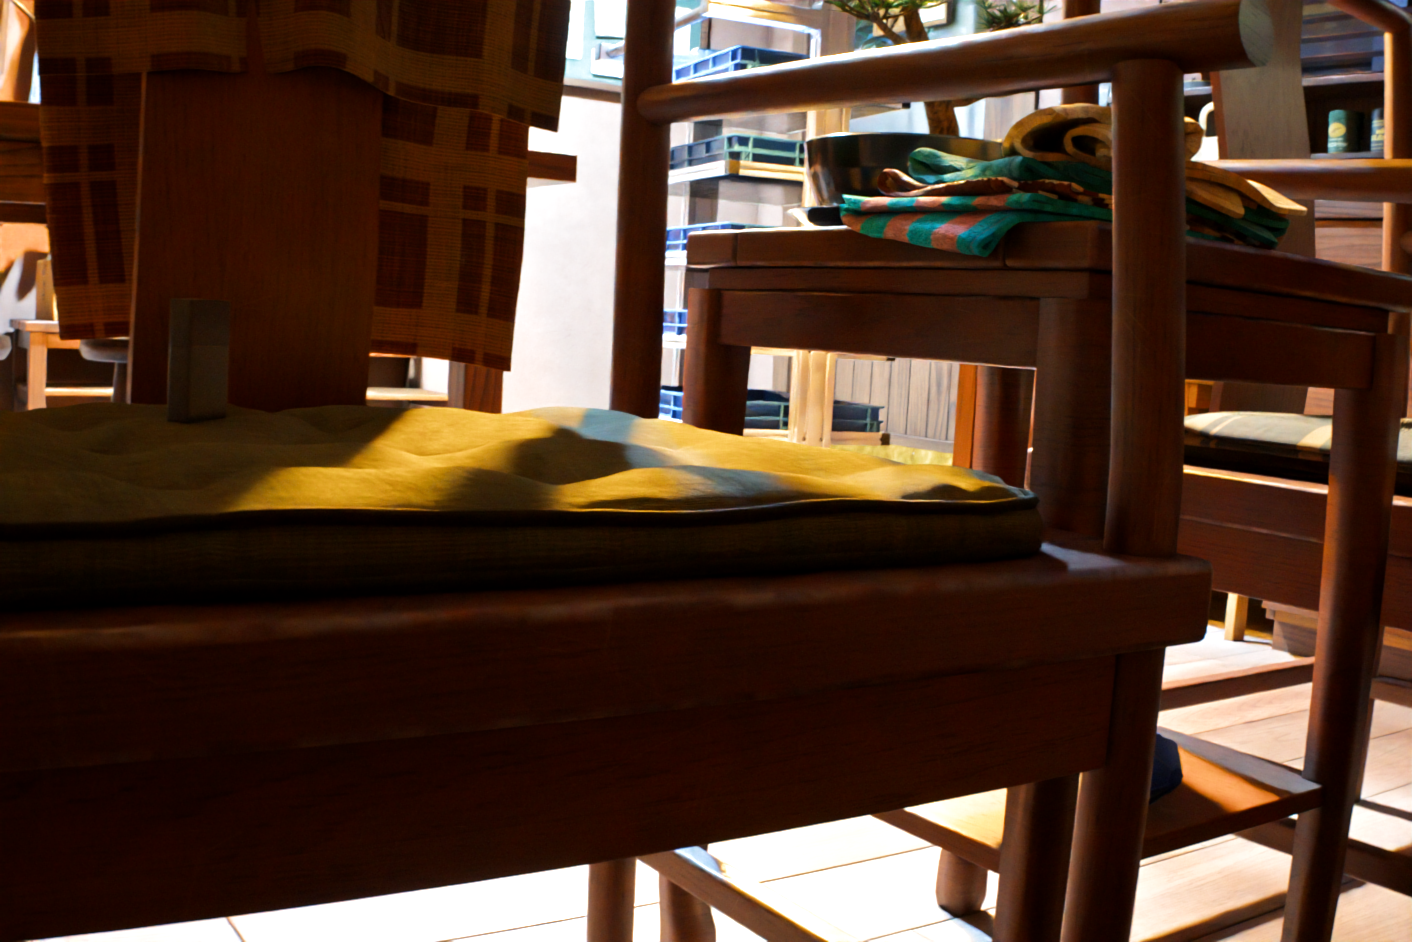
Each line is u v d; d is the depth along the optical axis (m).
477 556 0.473
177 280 0.820
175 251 0.817
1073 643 0.594
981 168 0.834
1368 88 2.796
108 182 0.852
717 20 4.570
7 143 1.617
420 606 0.442
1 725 0.362
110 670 0.378
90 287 0.855
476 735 0.469
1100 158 0.796
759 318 1.007
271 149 0.847
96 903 0.402
